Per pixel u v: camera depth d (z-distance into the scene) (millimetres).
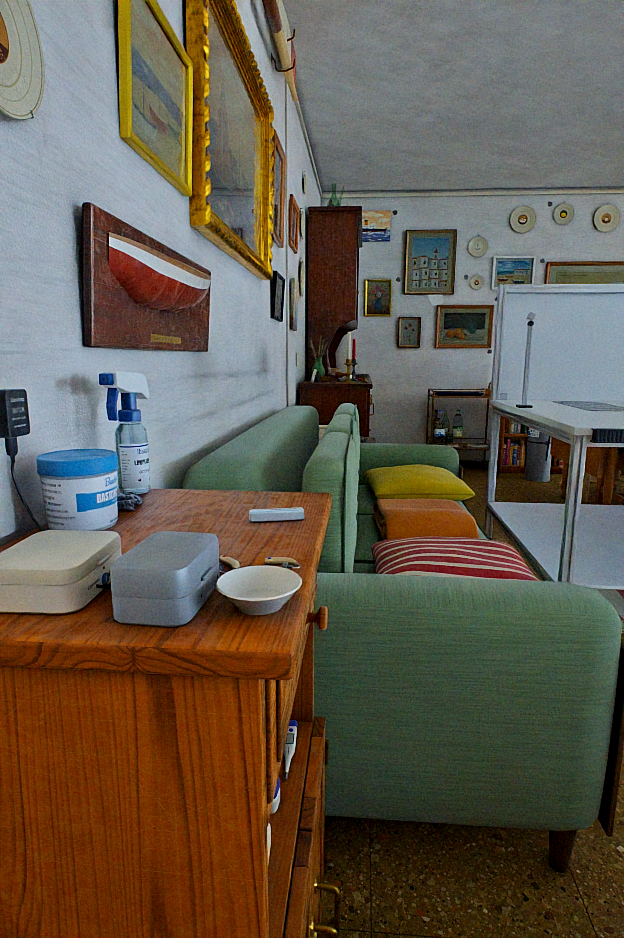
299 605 463
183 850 443
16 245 655
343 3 2282
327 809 1049
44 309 715
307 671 885
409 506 1905
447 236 4830
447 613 963
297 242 3153
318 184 4487
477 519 3535
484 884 1074
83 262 789
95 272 799
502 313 2877
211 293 1488
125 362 961
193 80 1231
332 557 1130
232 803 430
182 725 420
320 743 855
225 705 414
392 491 2179
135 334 958
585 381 2941
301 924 581
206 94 1242
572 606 958
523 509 2908
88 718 425
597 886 1071
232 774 425
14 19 627
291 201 2846
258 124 1981
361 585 1008
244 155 1785
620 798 1287
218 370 1577
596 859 1129
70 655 402
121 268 858
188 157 1220
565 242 4785
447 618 960
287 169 2765
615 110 3241
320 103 3175
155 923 459
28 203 676
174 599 417
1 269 629
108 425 902
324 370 3748
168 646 397
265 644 399
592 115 3309
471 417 5141
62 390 762
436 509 1863
